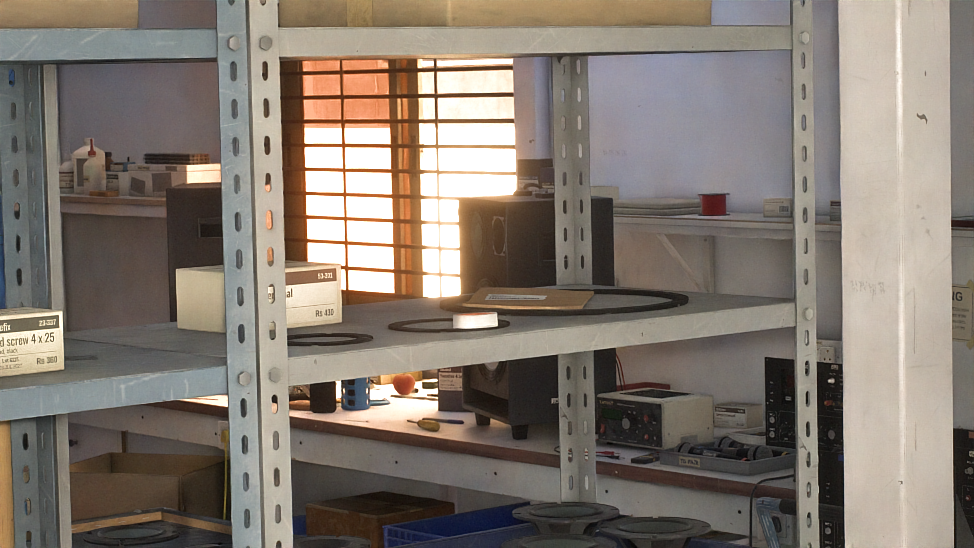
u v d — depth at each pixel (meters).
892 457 3.097
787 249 6.989
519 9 2.872
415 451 6.973
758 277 7.080
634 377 7.488
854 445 3.143
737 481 6.030
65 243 9.878
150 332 2.909
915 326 3.087
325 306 2.956
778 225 6.656
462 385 7.125
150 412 7.977
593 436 3.454
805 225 3.113
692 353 7.298
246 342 2.571
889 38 3.056
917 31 3.067
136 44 2.472
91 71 9.649
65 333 2.920
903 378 3.080
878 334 3.101
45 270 2.879
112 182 9.150
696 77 7.210
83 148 9.298
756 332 7.100
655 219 7.005
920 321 3.094
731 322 3.039
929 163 3.092
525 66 7.672
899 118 3.056
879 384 3.105
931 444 3.118
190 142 9.174
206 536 3.673
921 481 3.109
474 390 7.131
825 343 6.856
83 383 2.450
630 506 6.332
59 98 9.839
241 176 2.558
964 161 6.502
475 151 11.050
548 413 6.784
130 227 9.516
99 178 9.197
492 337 2.791
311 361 2.629
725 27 3.010
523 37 2.801
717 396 7.233
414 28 2.700
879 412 3.108
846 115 3.116
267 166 2.578
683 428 6.544
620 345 2.919
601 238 6.800
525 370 6.755
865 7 3.082
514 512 3.286
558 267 3.441
